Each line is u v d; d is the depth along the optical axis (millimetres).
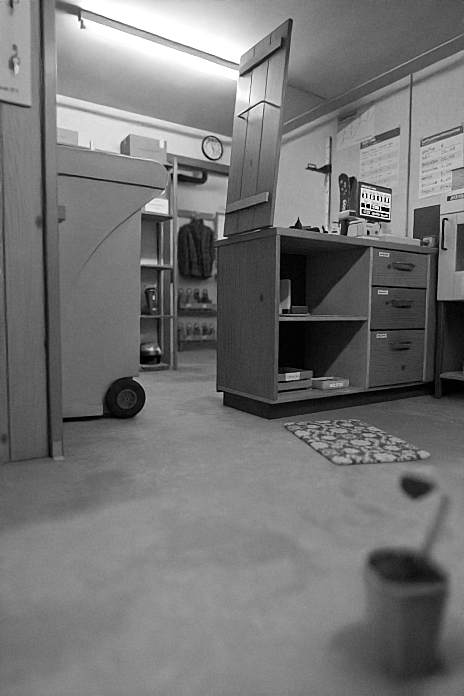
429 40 3071
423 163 3463
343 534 1149
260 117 2346
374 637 729
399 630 683
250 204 2340
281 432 2114
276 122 2232
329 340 2882
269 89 2298
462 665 720
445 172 3319
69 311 2232
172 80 3652
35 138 1634
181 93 3873
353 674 702
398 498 1373
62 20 2888
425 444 1936
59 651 745
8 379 1642
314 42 3114
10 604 863
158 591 910
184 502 1335
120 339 2349
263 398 2356
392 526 1193
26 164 1624
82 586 923
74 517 1231
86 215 2216
